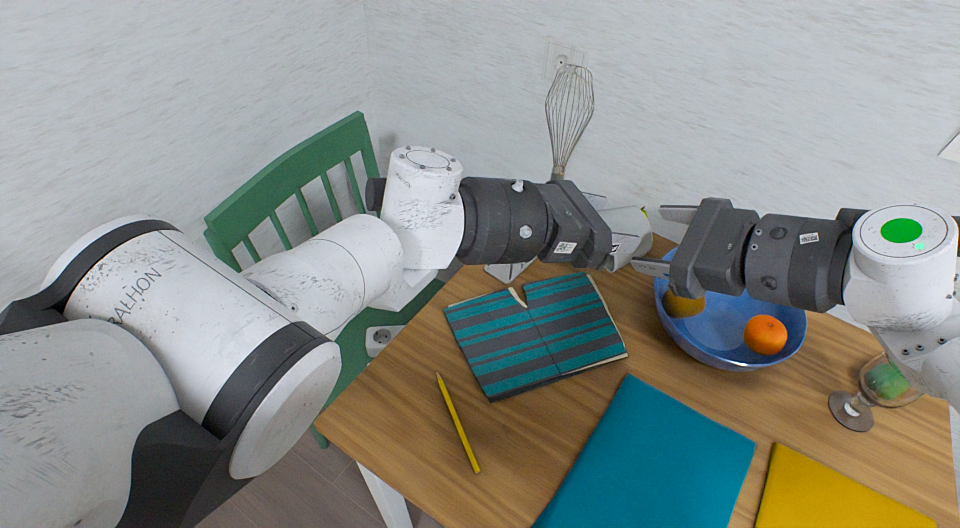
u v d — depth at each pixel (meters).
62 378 0.160
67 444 0.148
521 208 0.478
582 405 0.704
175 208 0.887
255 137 0.977
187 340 0.201
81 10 0.634
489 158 1.134
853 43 0.610
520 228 0.480
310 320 0.291
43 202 0.692
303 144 0.885
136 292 0.206
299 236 1.221
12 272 0.697
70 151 0.694
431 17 0.978
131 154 0.773
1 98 0.606
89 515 0.156
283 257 0.309
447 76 1.053
